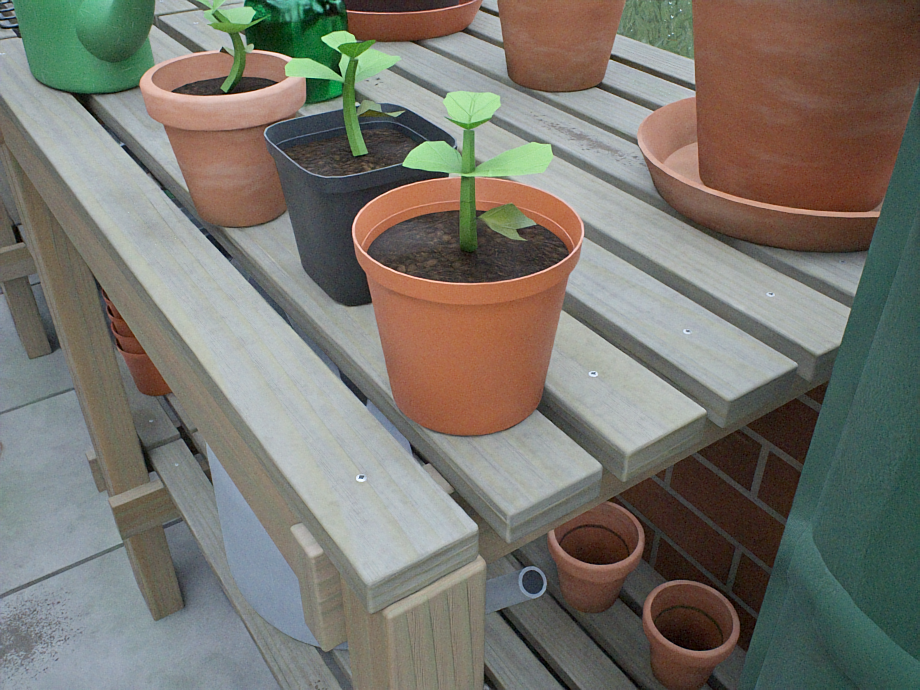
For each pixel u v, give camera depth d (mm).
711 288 460
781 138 480
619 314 439
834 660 288
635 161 595
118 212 531
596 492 355
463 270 338
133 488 1113
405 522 324
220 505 897
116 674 1179
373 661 345
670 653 805
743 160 503
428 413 358
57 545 1366
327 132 461
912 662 260
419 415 362
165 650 1210
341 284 435
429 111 672
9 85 720
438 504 331
